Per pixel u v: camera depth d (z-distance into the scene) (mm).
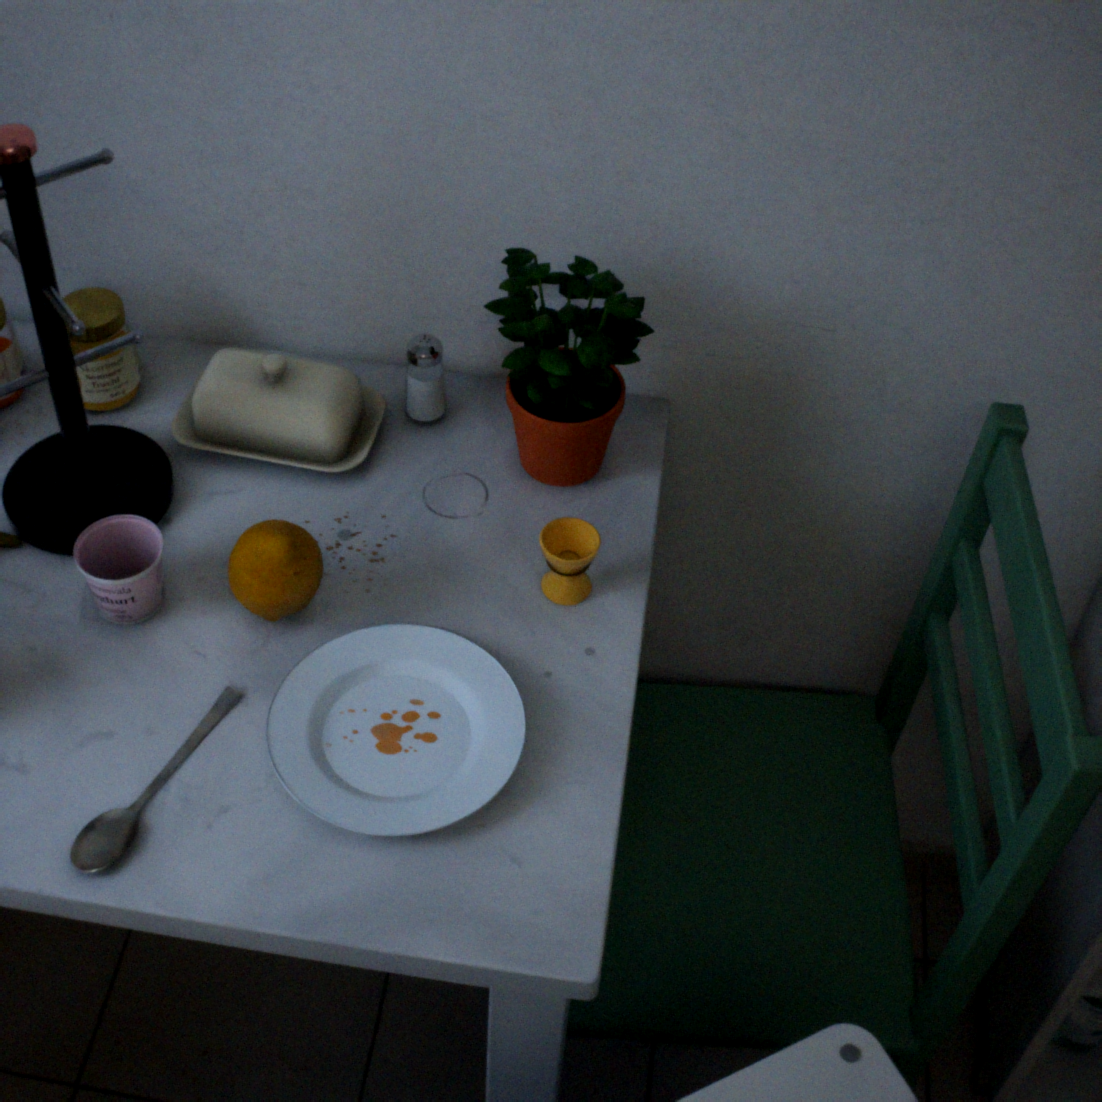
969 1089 1763
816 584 1625
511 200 1336
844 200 1285
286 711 1168
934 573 1410
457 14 1215
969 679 1698
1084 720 1064
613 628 1260
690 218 1322
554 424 1298
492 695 1187
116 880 1079
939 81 1193
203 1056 1761
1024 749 1758
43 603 1256
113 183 1384
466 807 1113
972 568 1334
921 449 1469
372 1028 1795
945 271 1320
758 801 1495
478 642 1245
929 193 1267
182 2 1241
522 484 1373
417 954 1050
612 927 1394
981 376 1395
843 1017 1337
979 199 1263
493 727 1167
